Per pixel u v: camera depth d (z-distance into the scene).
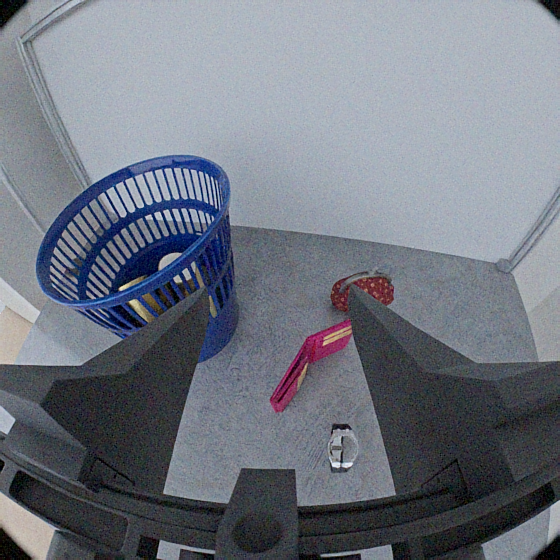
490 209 0.481
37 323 0.525
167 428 0.071
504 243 0.541
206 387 0.446
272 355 0.484
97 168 0.606
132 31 0.307
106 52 0.338
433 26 0.244
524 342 0.452
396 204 0.549
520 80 0.251
